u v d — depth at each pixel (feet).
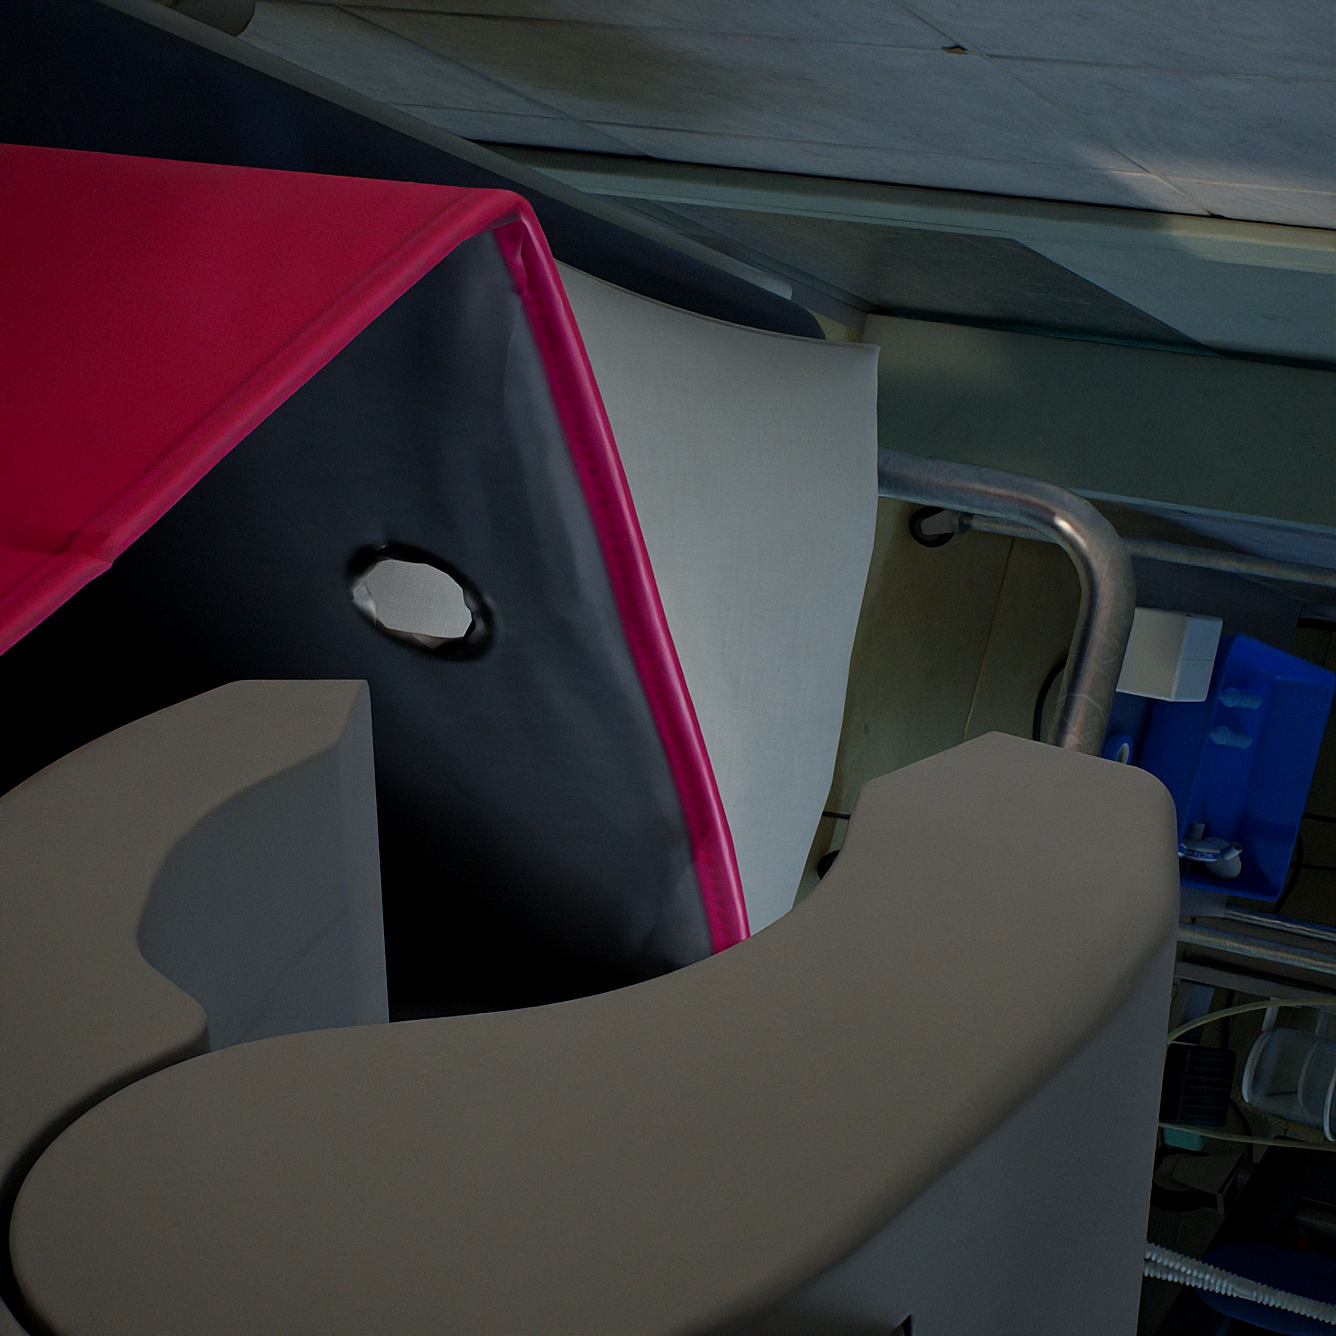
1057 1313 0.710
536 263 1.997
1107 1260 0.741
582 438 2.109
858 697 10.852
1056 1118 0.671
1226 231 4.630
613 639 2.250
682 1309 0.575
